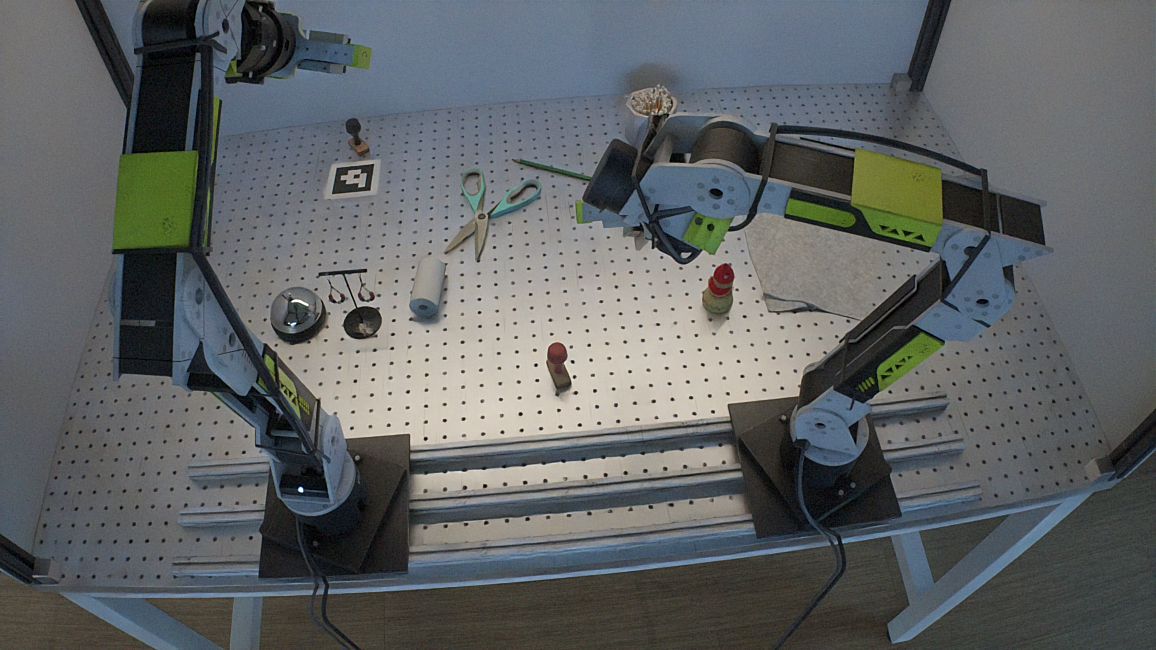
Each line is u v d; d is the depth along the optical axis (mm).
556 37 1316
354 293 1161
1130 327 906
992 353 1065
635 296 1143
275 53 653
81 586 886
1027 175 1119
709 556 935
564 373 1052
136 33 520
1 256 908
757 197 604
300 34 683
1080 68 940
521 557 907
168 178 522
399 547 896
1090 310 994
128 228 524
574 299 1142
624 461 986
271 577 873
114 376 526
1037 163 1086
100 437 1018
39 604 1740
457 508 944
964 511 924
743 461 952
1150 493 1841
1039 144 1073
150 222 523
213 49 530
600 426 1017
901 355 695
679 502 950
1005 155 1174
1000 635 1657
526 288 1157
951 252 579
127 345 526
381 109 1402
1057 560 1756
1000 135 1180
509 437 988
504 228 1231
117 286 526
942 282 629
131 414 1041
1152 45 785
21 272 955
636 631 1721
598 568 929
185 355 531
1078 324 1026
